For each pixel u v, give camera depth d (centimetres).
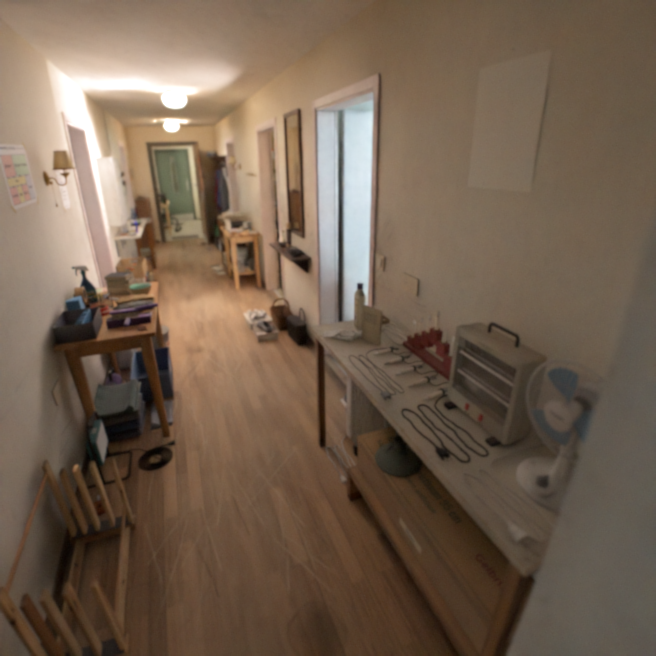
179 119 666.8
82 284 255.5
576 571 56.0
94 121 426.3
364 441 184.9
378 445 182.2
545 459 112.6
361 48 202.5
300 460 228.3
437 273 173.2
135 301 251.6
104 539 177.8
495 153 130.9
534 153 116.6
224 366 334.5
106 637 138.2
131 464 223.3
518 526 93.4
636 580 47.1
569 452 98.8
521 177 122.7
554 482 102.1
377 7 181.9
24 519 139.2
